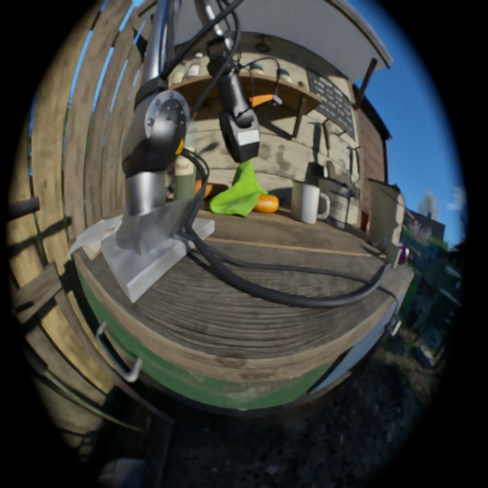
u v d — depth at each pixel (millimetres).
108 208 346
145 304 69
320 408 288
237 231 206
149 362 81
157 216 106
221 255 117
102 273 71
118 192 410
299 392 89
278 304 87
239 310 82
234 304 86
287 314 79
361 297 68
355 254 170
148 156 84
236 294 95
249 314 80
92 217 228
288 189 517
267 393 77
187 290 92
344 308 72
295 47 214
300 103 294
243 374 57
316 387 97
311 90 331
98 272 68
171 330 60
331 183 304
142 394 297
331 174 440
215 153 492
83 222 168
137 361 82
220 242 168
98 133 135
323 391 276
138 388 313
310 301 77
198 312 77
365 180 617
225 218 263
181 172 298
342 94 267
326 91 303
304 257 149
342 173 456
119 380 163
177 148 106
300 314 78
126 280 62
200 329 66
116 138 275
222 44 112
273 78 245
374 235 243
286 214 359
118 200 421
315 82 300
